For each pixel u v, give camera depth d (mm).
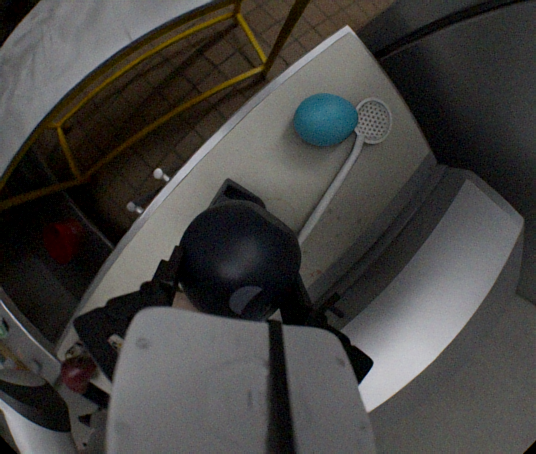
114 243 1091
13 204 399
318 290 328
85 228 814
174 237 257
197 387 52
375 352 226
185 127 1060
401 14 218
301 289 141
